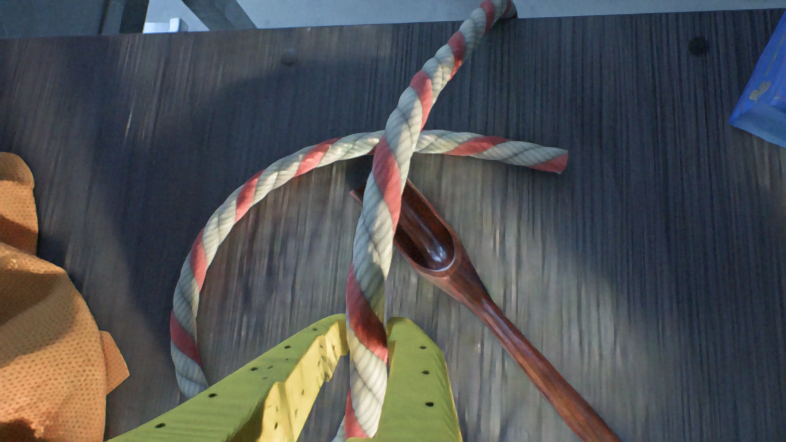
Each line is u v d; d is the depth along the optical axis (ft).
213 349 0.619
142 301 0.653
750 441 0.491
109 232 0.687
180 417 0.224
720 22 0.591
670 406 0.511
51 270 0.666
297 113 0.672
